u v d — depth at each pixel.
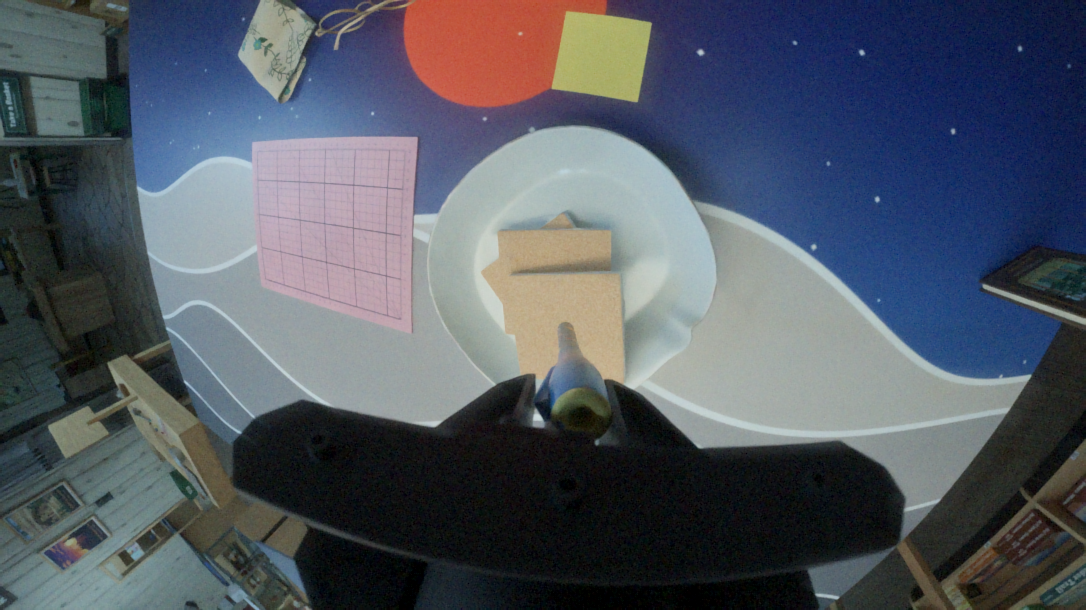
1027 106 0.150
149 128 0.419
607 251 0.283
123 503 1.959
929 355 0.255
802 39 0.205
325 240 0.379
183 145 0.404
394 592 0.050
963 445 0.267
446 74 0.287
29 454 1.164
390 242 0.357
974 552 1.081
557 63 0.264
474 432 0.055
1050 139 0.149
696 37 0.230
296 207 0.375
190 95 0.367
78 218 2.557
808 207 0.253
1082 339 0.687
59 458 1.367
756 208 0.266
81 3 0.977
